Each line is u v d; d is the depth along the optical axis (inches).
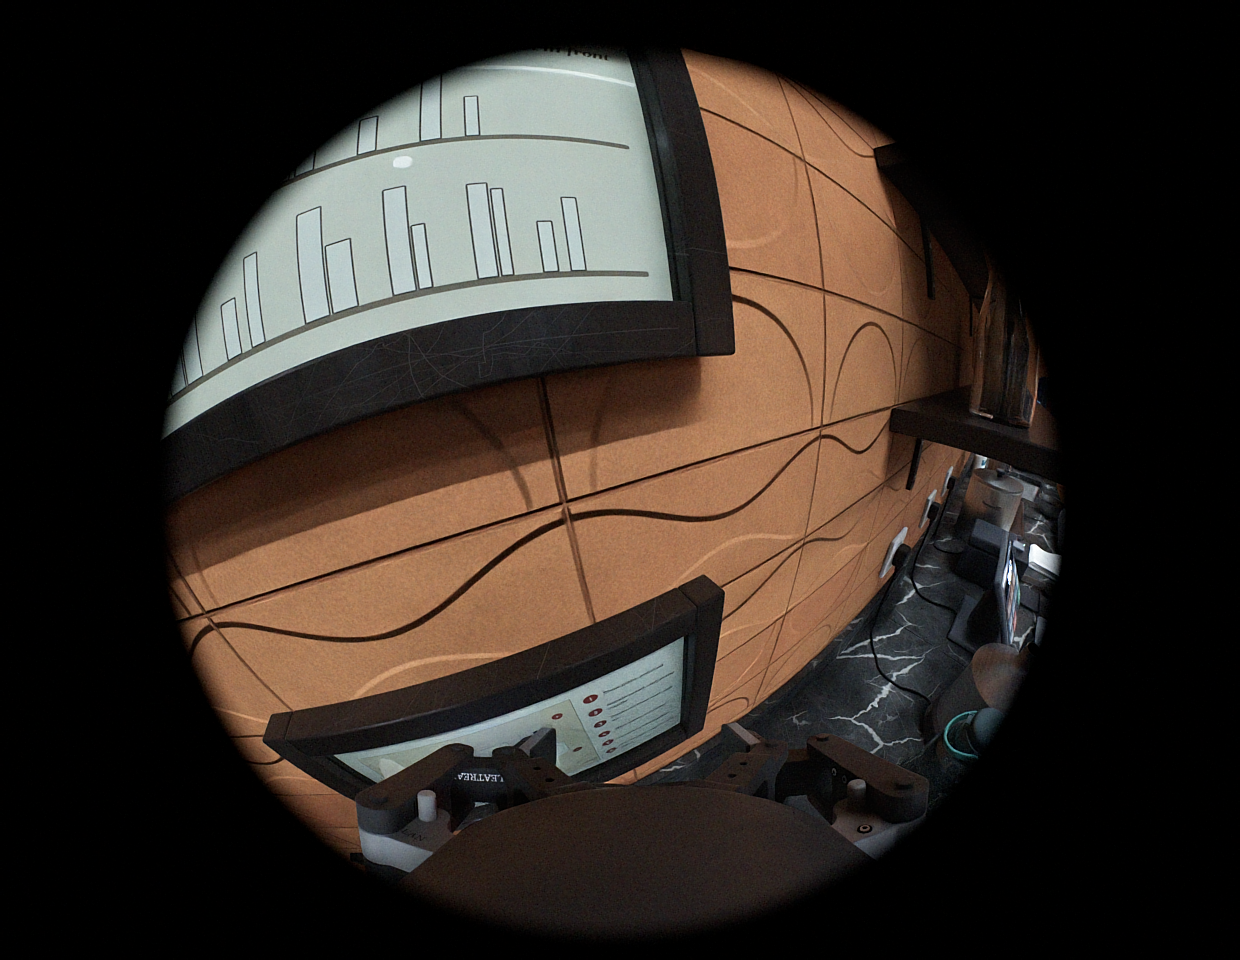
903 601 20.76
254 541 2.92
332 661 4.03
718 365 5.42
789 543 8.85
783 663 13.50
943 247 9.47
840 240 5.73
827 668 17.83
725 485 6.57
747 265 4.90
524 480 4.64
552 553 5.29
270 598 3.22
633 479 5.48
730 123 3.48
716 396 5.64
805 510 8.64
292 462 2.99
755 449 6.63
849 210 5.52
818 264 5.66
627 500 5.58
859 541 12.47
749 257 4.85
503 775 2.79
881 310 7.56
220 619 2.71
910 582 22.39
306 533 3.34
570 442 4.75
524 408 4.26
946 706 9.48
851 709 14.36
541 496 4.85
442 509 4.22
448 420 3.86
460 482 4.22
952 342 13.87
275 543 3.12
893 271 7.38
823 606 13.06
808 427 7.33
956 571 20.76
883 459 10.89
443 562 4.49
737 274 4.89
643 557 6.24
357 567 3.86
